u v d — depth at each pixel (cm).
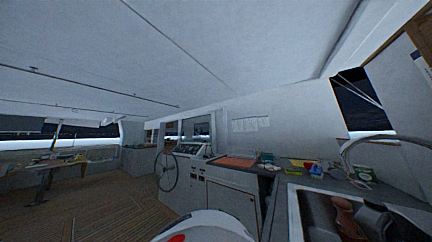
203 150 162.5
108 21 56.3
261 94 156.3
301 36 68.1
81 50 74.2
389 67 43.0
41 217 133.0
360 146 70.5
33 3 48.0
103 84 121.8
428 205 39.0
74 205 155.2
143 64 90.2
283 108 135.4
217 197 90.7
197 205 115.1
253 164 98.2
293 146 122.1
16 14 52.0
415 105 37.3
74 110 228.2
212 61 88.9
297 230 30.2
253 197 73.7
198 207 113.8
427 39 13.7
